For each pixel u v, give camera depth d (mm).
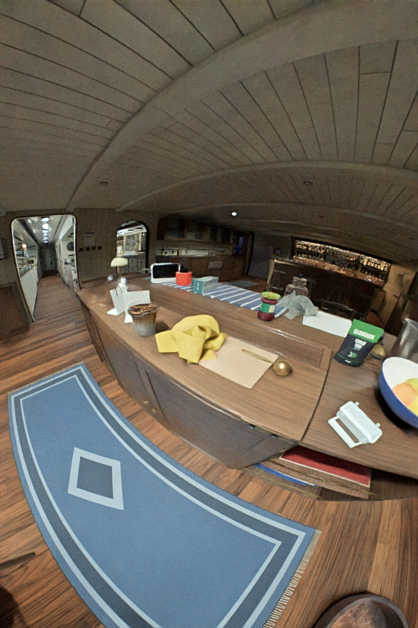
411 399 201
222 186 1421
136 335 511
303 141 417
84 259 2236
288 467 339
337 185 838
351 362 428
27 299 1700
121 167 769
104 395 1027
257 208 2295
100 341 780
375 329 367
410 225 894
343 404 290
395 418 214
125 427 813
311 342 570
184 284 1117
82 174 706
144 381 530
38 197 810
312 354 494
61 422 662
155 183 1265
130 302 598
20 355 1087
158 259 3458
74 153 399
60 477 316
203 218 3755
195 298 901
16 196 586
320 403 303
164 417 660
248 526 266
